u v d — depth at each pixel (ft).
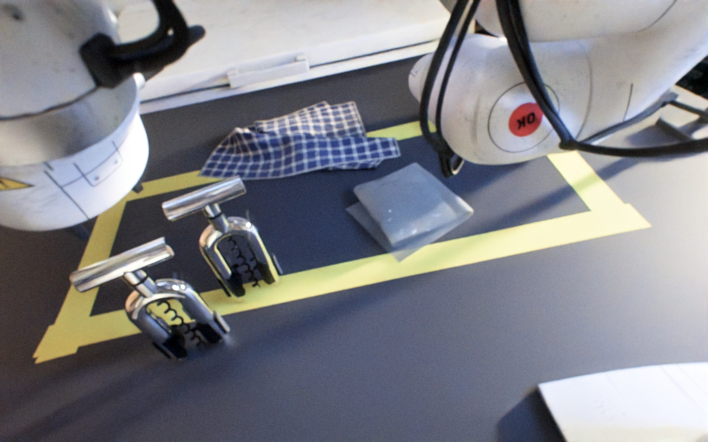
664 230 1.495
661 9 0.627
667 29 0.680
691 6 0.638
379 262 1.574
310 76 3.478
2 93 0.407
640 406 1.110
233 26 3.831
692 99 1.948
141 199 2.052
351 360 1.326
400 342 1.343
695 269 1.382
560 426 1.095
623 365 1.206
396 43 3.368
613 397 1.127
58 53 0.413
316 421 1.215
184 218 1.910
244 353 1.398
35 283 1.762
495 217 1.645
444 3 4.842
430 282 1.481
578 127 0.837
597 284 1.385
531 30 0.645
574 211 1.608
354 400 1.240
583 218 1.578
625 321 1.289
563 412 1.114
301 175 2.002
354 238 1.676
